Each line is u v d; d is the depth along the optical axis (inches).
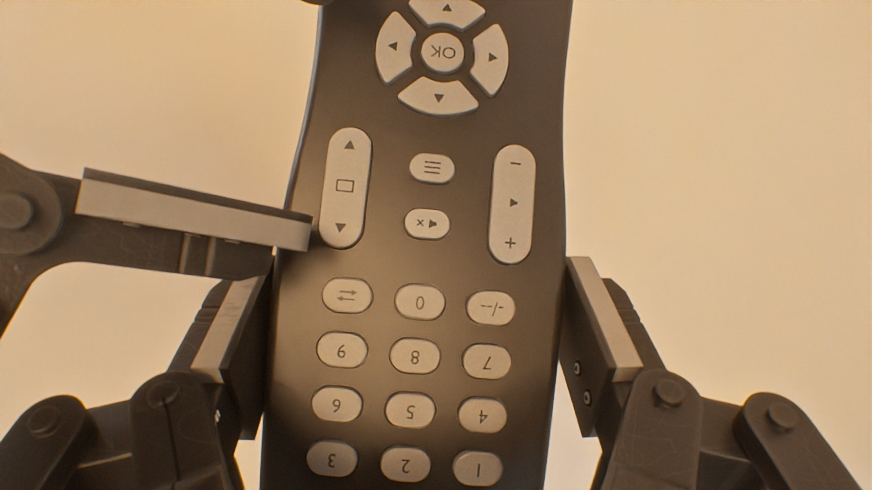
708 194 10.11
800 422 2.76
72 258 2.48
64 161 10.38
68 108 10.34
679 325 10.19
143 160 10.34
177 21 10.24
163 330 10.43
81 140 10.36
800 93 10.00
